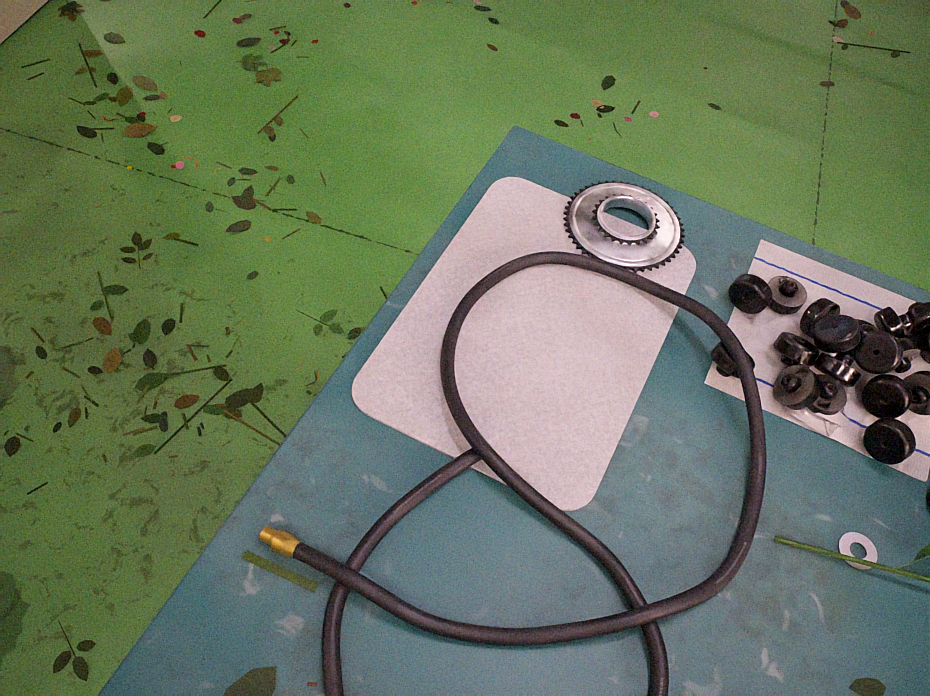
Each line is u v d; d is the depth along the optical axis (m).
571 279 0.804
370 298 1.745
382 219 1.875
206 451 1.517
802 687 0.605
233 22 2.240
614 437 0.708
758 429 0.697
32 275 1.711
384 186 1.934
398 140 2.027
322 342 1.673
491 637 0.596
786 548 0.666
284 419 1.567
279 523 0.645
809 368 0.754
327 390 0.716
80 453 1.496
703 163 2.066
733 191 2.017
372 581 0.604
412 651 0.598
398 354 0.739
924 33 2.471
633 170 2.032
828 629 0.631
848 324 0.732
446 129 2.063
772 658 0.615
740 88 2.250
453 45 2.258
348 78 2.145
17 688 1.269
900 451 0.690
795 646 0.622
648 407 0.732
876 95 2.280
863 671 0.615
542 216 0.849
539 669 0.598
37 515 1.425
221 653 0.587
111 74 2.080
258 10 2.279
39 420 1.526
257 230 1.828
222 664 0.583
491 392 0.724
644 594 0.635
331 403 0.709
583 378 0.739
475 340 0.754
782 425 0.732
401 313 0.765
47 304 1.673
